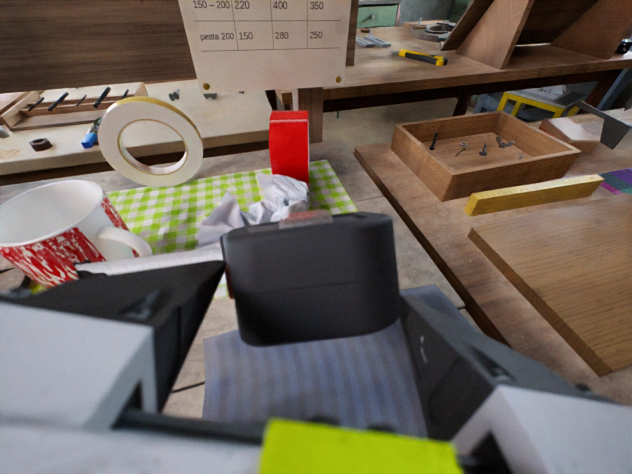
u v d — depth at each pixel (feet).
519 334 0.985
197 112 2.248
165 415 0.195
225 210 1.053
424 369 0.333
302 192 1.073
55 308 0.201
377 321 0.341
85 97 2.268
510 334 0.985
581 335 0.921
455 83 2.122
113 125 1.096
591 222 1.316
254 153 1.582
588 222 1.316
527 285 1.068
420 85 2.054
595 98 2.772
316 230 0.327
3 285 0.896
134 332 0.190
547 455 0.182
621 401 0.835
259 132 2.026
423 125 1.855
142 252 0.797
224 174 1.428
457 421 0.260
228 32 1.126
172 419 0.194
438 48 2.718
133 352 0.178
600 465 0.184
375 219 0.342
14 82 1.052
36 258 0.697
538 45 2.806
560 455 0.184
